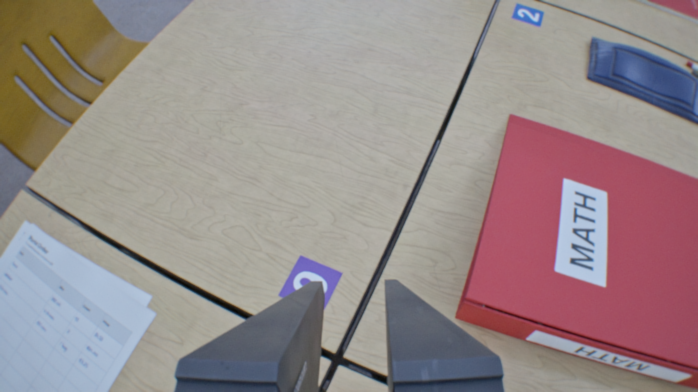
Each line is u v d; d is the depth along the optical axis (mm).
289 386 109
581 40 585
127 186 475
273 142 499
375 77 548
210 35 609
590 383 348
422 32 593
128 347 378
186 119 523
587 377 351
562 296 350
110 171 487
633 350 350
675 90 510
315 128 507
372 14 617
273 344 111
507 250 380
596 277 362
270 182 471
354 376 364
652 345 317
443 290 402
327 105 525
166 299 404
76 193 473
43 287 409
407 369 96
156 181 477
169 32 620
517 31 593
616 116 507
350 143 494
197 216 452
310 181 469
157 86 558
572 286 356
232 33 608
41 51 836
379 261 422
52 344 377
